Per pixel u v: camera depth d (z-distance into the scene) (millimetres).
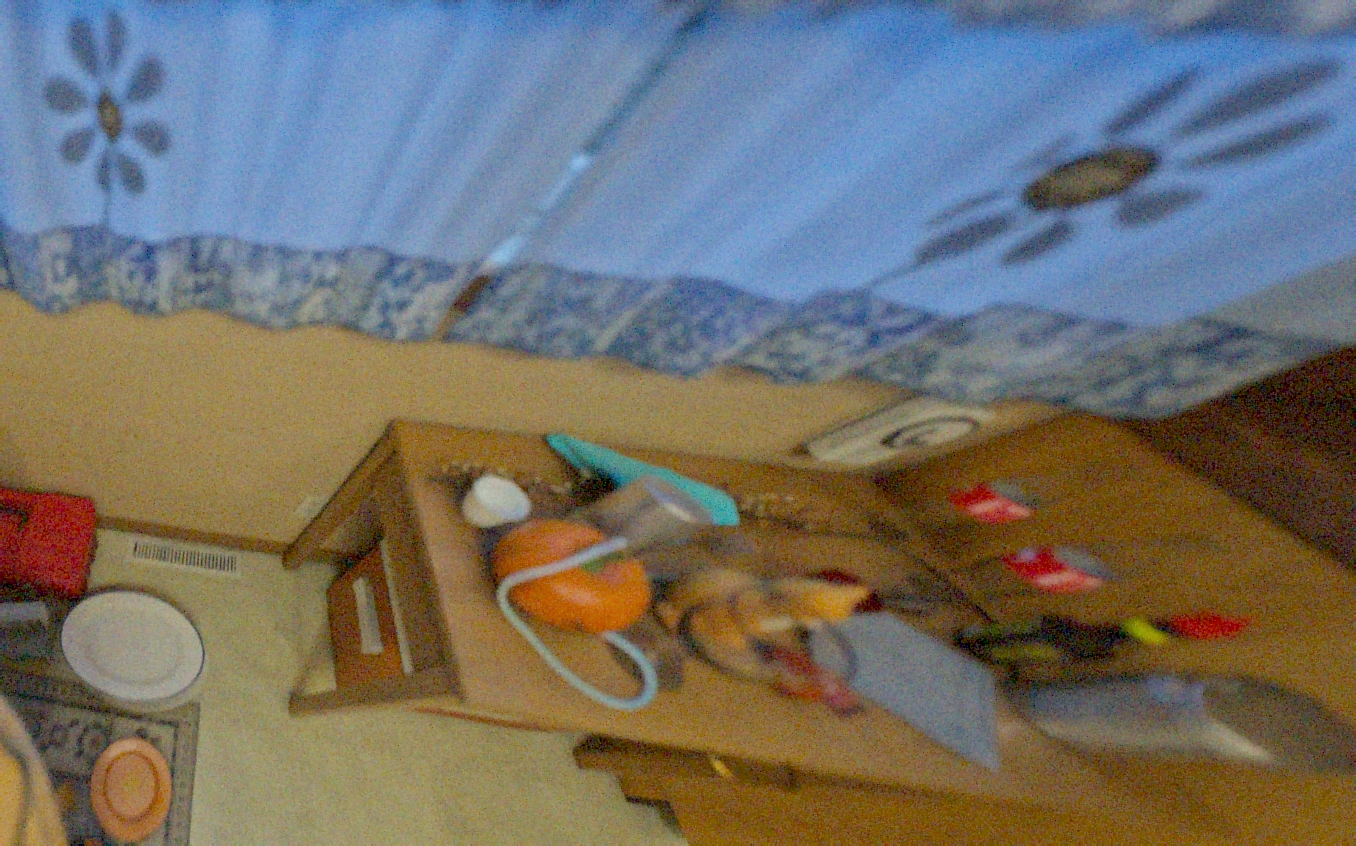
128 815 945
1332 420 465
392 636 870
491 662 509
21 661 1141
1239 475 453
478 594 557
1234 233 354
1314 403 480
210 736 1044
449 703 559
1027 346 438
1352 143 312
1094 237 351
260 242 482
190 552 1335
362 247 486
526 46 326
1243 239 353
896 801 634
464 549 595
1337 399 471
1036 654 478
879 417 584
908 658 511
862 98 323
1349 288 369
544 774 1005
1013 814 550
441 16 324
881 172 354
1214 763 451
